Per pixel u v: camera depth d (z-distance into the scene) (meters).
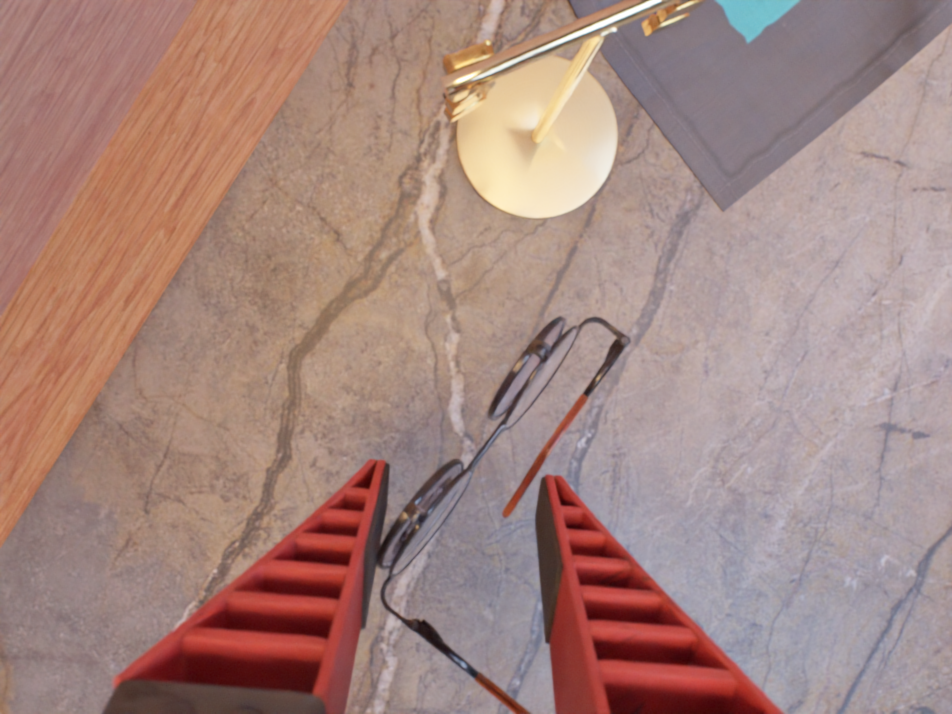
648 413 0.300
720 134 0.288
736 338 0.298
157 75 0.283
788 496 0.305
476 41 0.283
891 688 0.314
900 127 0.291
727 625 0.310
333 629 0.117
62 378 0.293
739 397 0.300
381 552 0.159
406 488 0.300
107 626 0.302
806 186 0.292
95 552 0.299
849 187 0.293
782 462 0.303
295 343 0.293
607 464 0.301
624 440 0.300
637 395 0.299
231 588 0.124
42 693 0.304
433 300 0.293
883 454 0.304
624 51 0.284
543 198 0.286
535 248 0.292
